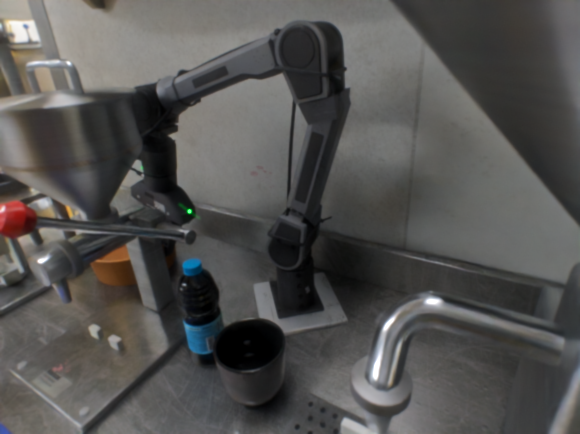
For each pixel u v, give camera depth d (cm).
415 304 25.0
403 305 25.5
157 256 60.3
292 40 41.6
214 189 90.8
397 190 66.2
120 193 100.5
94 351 55.6
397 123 61.3
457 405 45.9
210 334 50.5
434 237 66.2
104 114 41.7
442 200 62.7
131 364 52.9
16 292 70.3
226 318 62.4
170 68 82.2
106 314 63.1
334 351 54.7
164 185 63.2
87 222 39.3
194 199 96.3
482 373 49.9
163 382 51.3
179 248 84.5
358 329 58.5
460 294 60.4
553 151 12.9
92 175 43.1
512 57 10.3
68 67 41.4
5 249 70.4
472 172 58.4
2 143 39.6
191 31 75.2
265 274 73.4
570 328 20.3
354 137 66.3
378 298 65.0
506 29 9.6
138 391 50.1
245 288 69.6
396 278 65.5
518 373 38.6
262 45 45.0
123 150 44.7
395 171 64.9
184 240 51.9
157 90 53.8
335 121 45.9
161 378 51.9
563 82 9.7
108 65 92.4
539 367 28.9
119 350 55.2
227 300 66.7
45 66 42.9
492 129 54.5
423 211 65.2
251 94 73.9
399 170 64.5
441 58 15.1
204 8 71.5
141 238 56.9
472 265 59.0
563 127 11.3
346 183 71.0
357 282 69.5
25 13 318.1
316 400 42.0
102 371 52.0
